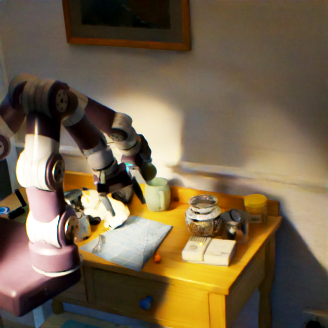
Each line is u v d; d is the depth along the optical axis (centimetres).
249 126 250.5
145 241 251.2
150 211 268.7
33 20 269.4
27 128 192.4
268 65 238.1
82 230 254.1
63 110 192.2
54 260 202.9
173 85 256.1
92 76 268.9
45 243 201.8
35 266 206.9
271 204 255.7
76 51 267.2
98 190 214.9
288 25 229.7
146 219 264.0
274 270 267.6
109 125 225.9
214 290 228.7
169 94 258.4
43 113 189.7
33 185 194.4
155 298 243.8
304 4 224.9
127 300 249.7
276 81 239.3
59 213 199.1
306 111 239.4
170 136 265.7
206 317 237.8
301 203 254.9
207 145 260.8
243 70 242.5
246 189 261.8
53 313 323.1
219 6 236.6
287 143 247.2
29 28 271.7
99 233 259.4
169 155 269.5
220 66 245.4
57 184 194.7
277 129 246.5
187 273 234.4
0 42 279.5
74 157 287.6
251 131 251.0
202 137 260.2
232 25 237.5
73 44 266.4
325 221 254.0
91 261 245.9
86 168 289.0
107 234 258.0
